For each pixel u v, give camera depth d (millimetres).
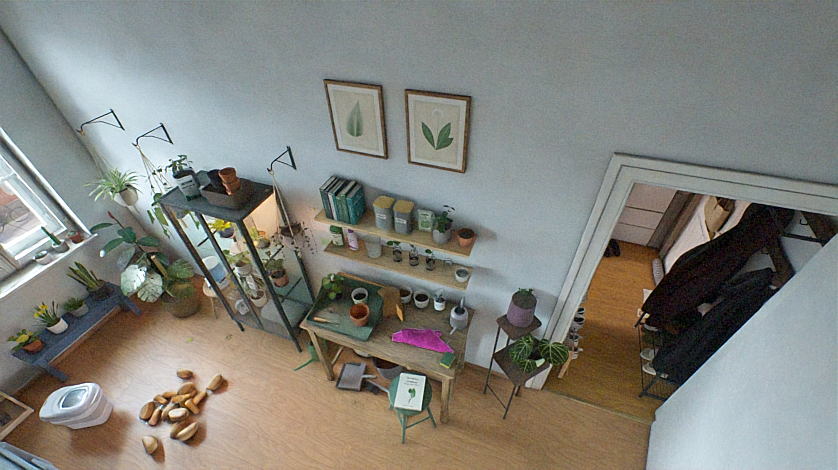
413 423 2770
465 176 2001
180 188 2535
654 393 3072
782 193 1489
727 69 1309
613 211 1808
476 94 1689
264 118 2252
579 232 1973
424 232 2268
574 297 2277
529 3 1392
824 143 1347
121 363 3390
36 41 2546
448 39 1578
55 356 3168
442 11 1516
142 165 3087
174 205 2462
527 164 1824
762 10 1182
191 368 3337
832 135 1324
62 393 2859
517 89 1610
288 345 3488
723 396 2009
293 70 1956
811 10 1143
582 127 1616
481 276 2476
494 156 1860
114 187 2905
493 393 2941
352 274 3020
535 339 2533
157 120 2632
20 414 2978
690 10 1243
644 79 1418
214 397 3134
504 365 2518
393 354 2444
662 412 2834
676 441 2353
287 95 2076
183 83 2305
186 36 2062
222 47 2023
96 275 3556
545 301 2412
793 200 1493
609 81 1464
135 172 3046
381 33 1663
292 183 2551
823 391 1351
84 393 3005
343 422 2958
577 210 1891
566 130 1649
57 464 2781
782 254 2275
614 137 1595
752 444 1624
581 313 3077
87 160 3269
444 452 2780
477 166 1934
